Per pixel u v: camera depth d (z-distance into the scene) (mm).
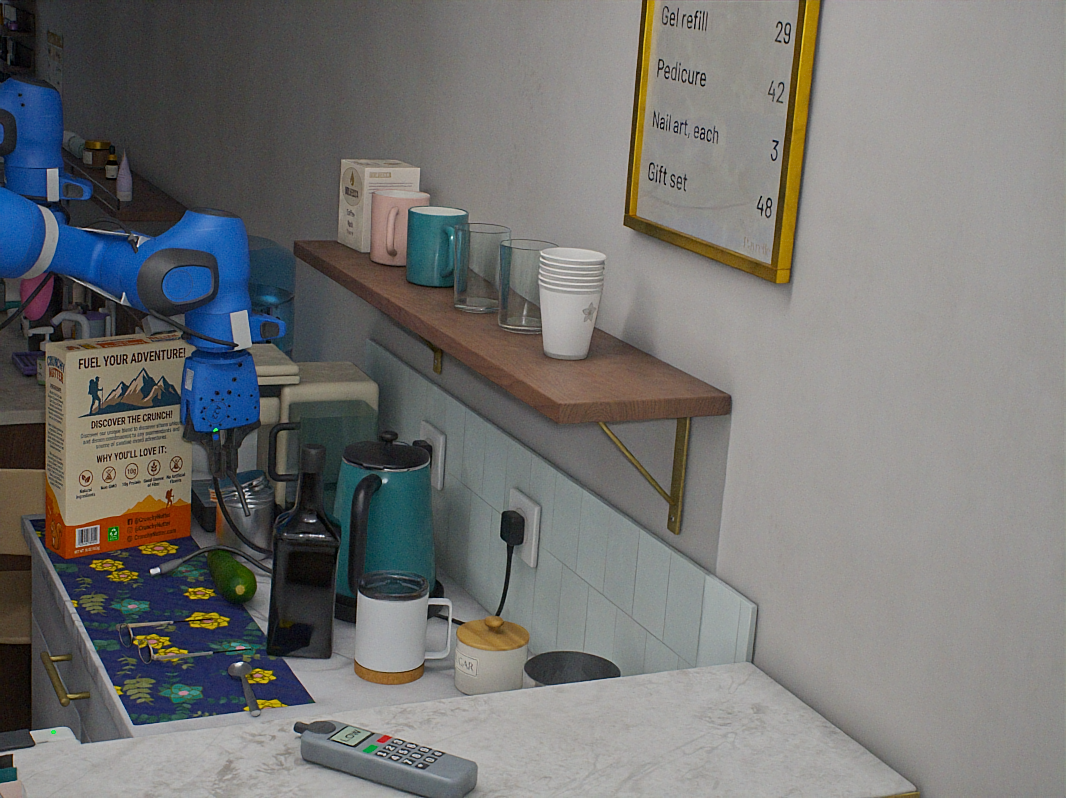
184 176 3928
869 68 1594
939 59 1503
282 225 3266
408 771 1477
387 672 2170
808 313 1701
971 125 1469
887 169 1576
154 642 2246
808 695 1730
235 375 2350
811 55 1666
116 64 4527
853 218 1627
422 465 2355
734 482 1839
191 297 2243
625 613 2056
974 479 1485
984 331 1465
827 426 1680
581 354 1935
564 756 1572
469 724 1622
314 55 3050
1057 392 1389
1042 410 1405
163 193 4079
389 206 2366
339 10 2919
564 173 2175
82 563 2496
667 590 1961
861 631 1644
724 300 1842
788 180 1692
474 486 2455
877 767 1597
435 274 2260
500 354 1933
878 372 1602
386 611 2148
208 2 3675
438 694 2157
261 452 2755
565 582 2200
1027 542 1428
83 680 2341
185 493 2610
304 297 3163
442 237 2248
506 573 2306
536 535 2261
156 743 1540
